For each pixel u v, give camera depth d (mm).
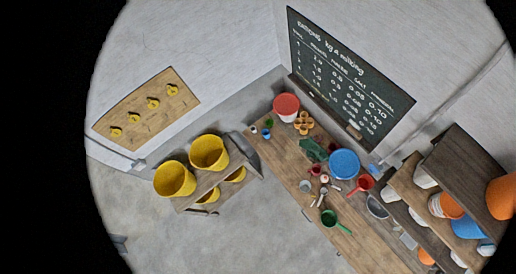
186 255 2063
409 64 711
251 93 1689
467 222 715
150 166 1421
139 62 876
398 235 1420
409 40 648
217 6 966
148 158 1352
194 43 1027
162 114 1178
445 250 1031
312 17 975
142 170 1383
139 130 1124
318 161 1669
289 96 1721
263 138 1760
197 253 2078
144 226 2176
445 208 745
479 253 750
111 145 1043
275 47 1493
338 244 1403
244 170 2074
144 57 879
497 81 484
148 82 970
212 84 1327
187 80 1162
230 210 2291
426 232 1079
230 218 2252
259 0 1109
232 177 2149
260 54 1439
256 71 1540
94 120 856
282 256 2087
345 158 1482
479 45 472
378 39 751
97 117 864
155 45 880
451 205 749
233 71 1377
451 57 565
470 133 666
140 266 1961
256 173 2135
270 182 2433
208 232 2180
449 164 622
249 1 1070
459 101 632
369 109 1064
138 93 967
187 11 877
